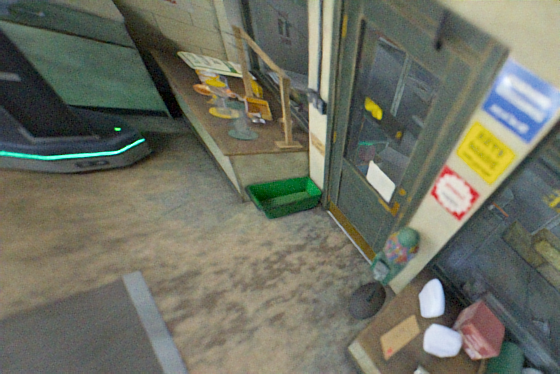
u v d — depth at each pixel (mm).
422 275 1315
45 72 1140
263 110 1610
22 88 877
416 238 889
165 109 1571
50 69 1145
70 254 915
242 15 1637
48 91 928
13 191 954
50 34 1081
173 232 1157
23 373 690
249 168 1337
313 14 993
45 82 909
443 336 907
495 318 1090
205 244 1195
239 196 1452
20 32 1026
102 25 1167
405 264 984
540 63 538
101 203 1083
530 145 627
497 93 625
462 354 1087
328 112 1201
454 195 877
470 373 1040
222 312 1039
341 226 1785
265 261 1297
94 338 802
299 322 1174
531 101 579
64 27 1095
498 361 1033
